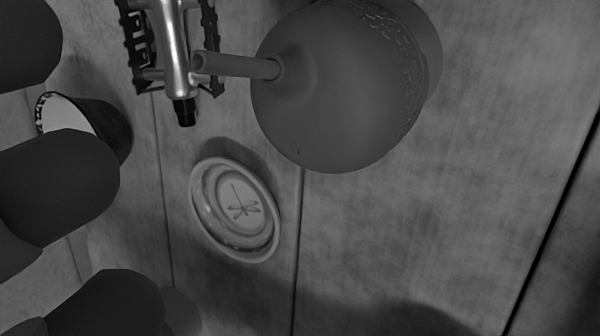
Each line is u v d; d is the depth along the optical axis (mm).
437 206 294
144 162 468
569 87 225
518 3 223
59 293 627
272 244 368
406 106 206
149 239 527
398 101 201
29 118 512
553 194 250
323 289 391
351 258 357
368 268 351
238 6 319
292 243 389
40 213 103
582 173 238
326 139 211
